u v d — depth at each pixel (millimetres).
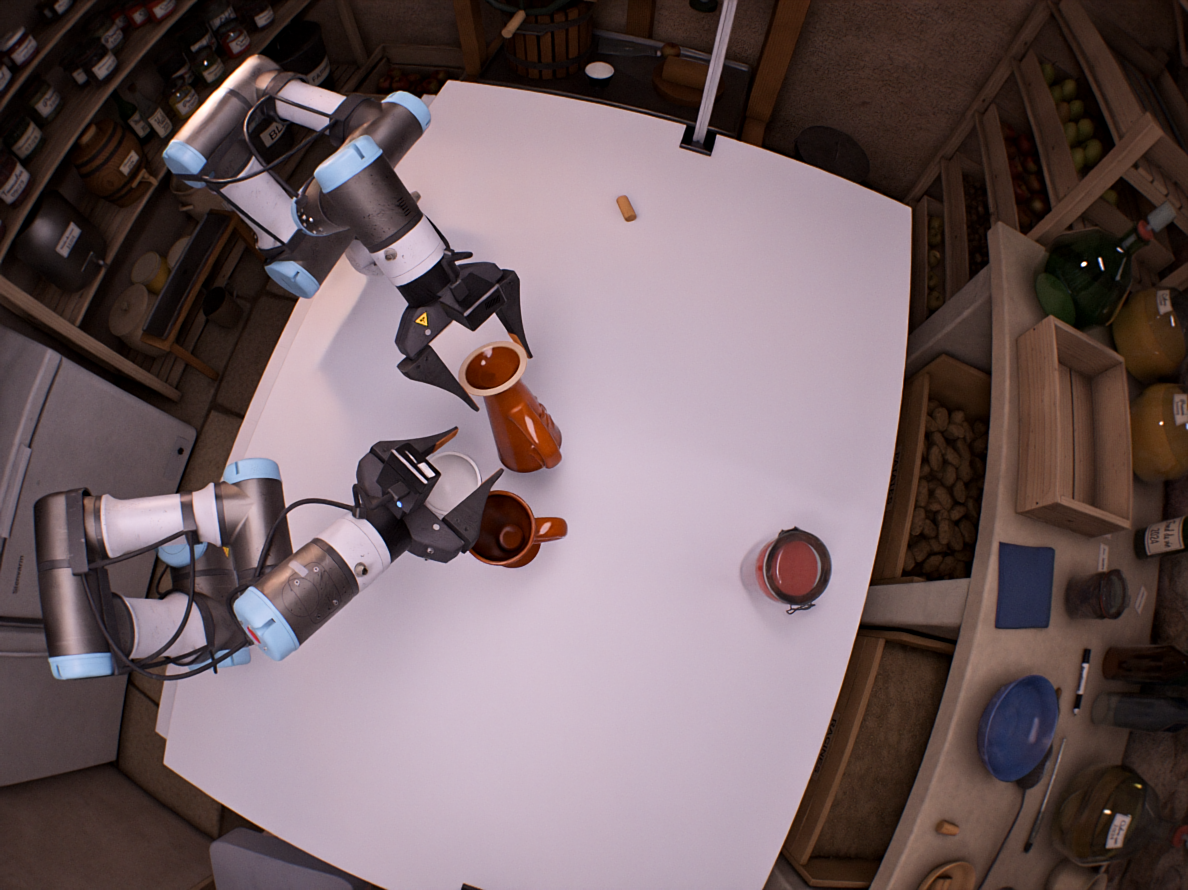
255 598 393
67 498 376
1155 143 609
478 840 682
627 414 833
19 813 812
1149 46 725
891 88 1532
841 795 1262
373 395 840
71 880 742
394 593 770
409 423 829
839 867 1149
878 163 1893
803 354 858
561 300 877
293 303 1870
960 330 1280
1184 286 795
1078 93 1011
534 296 879
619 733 724
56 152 902
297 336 866
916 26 1238
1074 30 755
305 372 850
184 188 1732
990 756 709
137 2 944
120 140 1093
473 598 769
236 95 491
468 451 819
